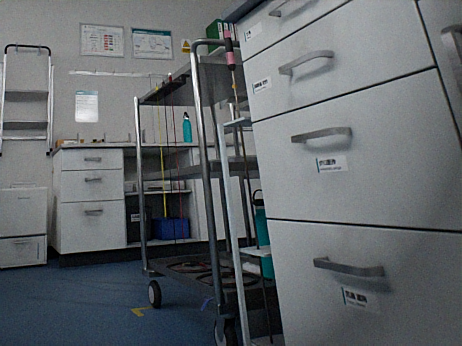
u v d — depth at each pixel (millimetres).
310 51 755
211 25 4024
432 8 539
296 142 746
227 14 988
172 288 1891
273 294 1115
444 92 521
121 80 3694
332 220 682
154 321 1419
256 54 927
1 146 3109
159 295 1558
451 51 479
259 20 916
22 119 3309
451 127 508
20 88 3390
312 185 731
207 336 1248
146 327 1359
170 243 2798
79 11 3804
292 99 795
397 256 567
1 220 2673
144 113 3652
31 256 2654
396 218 572
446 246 506
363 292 616
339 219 668
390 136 588
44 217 2758
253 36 934
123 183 2840
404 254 558
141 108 3660
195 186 2982
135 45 3855
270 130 856
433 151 528
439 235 515
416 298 539
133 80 3731
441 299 508
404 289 555
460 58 470
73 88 3530
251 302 1089
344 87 673
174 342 1212
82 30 3740
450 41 481
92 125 3469
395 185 576
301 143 764
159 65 3867
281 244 803
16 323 1473
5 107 3300
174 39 4018
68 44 3656
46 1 3736
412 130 557
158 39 3955
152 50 3893
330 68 705
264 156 871
